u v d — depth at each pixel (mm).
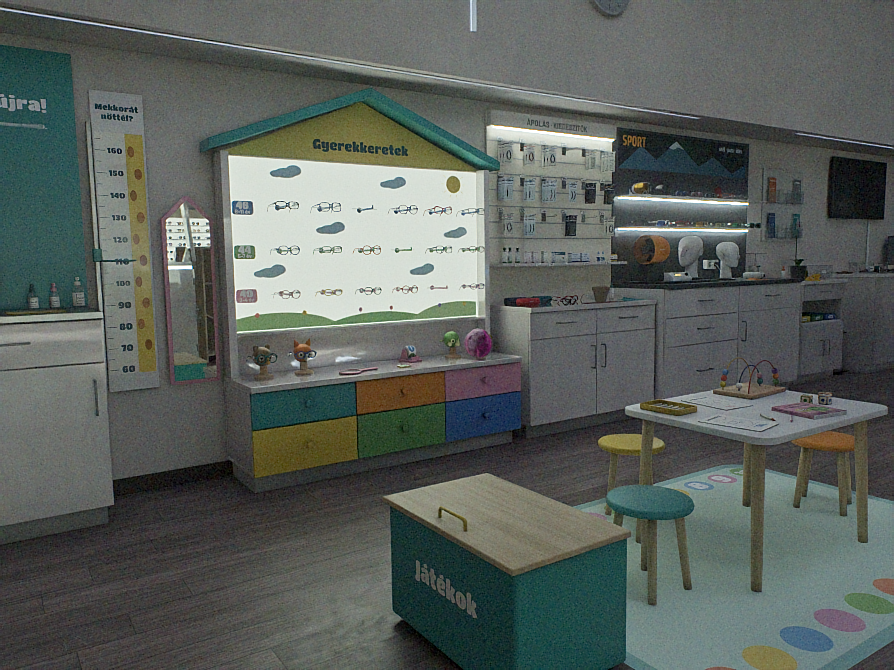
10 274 2991
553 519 1891
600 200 4894
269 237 3571
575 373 4335
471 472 3584
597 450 3958
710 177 5544
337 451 3469
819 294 5844
